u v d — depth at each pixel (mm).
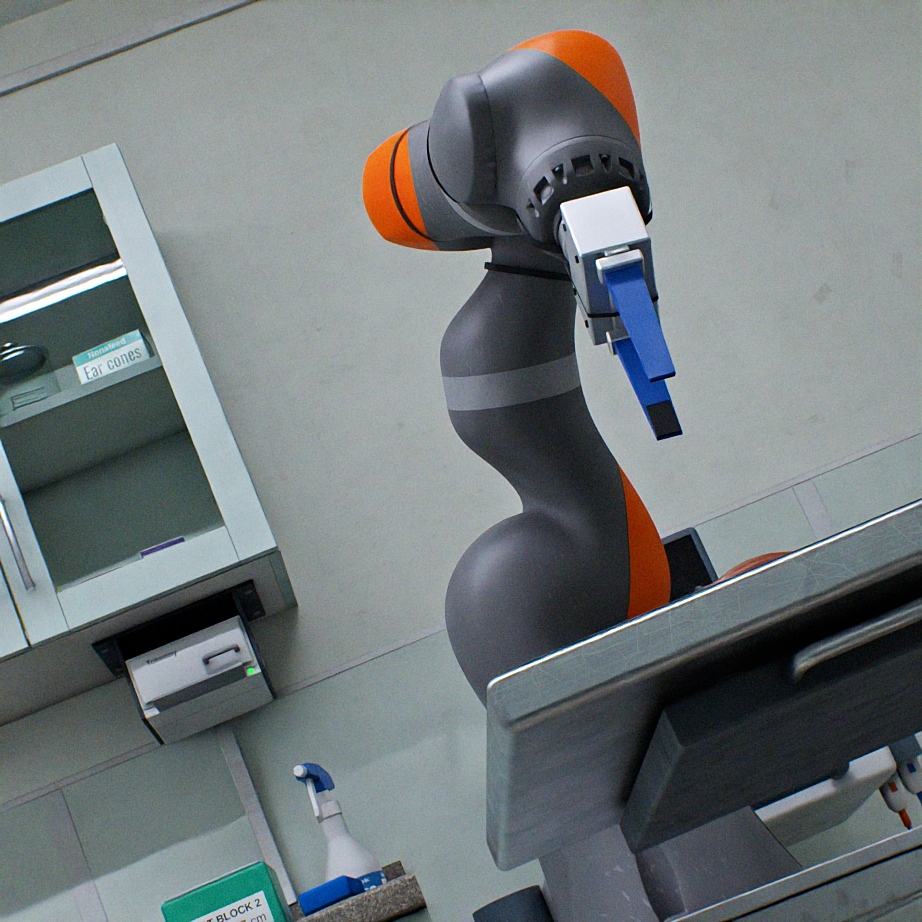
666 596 2187
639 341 1493
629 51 3523
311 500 3288
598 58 1693
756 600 1237
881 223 3424
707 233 3421
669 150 3467
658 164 3459
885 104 3489
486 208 1839
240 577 2989
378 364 3357
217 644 2970
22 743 3175
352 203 3443
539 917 2657
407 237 2048
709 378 3344
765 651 1307
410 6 3553
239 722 3181
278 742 3171
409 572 3251
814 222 3425
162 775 3157
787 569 1243
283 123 3488
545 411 2090
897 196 3438
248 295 3395
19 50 3534
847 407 3328
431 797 3144
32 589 2884
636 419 3324
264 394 3343
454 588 2134
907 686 1446
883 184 3445
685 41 3528
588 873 2039
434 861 3115
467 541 3266
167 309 3042
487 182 1678
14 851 3125
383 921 2504
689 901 1969
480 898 3098
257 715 3184
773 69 3511
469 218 1908
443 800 3142
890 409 3326
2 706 3091
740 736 1337
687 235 3420
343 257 3414
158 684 2953
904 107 3487
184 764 3162
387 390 3343
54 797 3147
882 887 1962
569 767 1409
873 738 1649
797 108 3488
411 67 3518
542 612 2084
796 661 1259
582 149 1619
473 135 1660
